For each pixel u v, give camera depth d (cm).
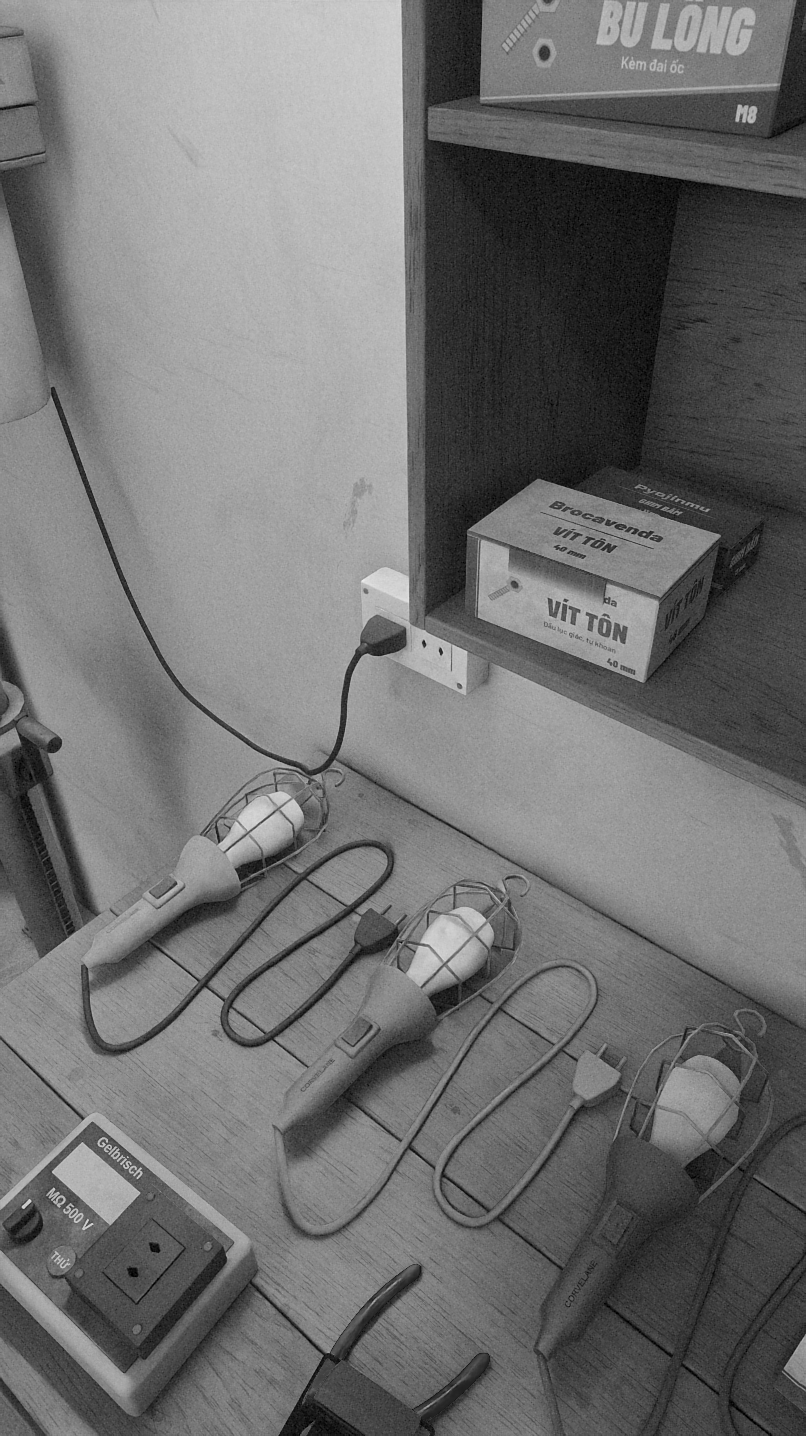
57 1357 69.7
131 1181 73.7
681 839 86.9
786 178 33.7
